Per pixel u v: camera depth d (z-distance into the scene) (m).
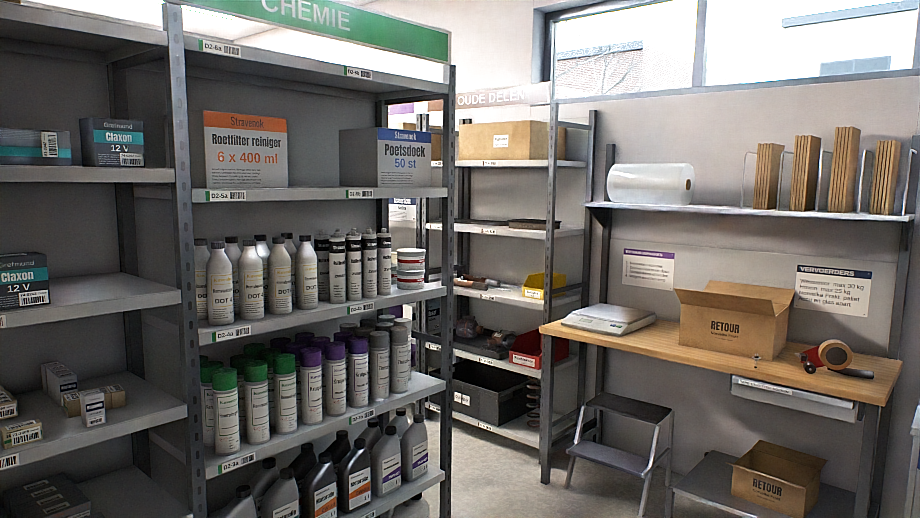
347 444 2.129
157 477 1.894
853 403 2.209
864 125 2.653
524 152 3.354
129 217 1.720
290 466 1.998
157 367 1.860
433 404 4.009
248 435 1.729
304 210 2.206
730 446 3.175
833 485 2.871
